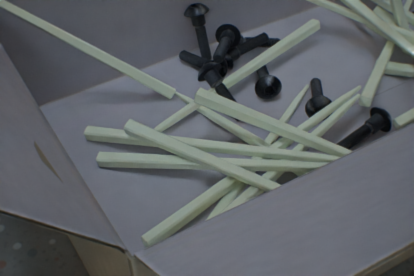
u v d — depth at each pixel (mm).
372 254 179
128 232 378
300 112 453
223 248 215
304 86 474
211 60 477
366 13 479
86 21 448
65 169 257
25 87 309
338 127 440
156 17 477
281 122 396
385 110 423
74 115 457
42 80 457
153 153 426
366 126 421
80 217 230
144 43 485
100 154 413
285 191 248
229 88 475
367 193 221
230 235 223
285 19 541
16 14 401
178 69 495
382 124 423
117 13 457
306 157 382
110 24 460
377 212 204
